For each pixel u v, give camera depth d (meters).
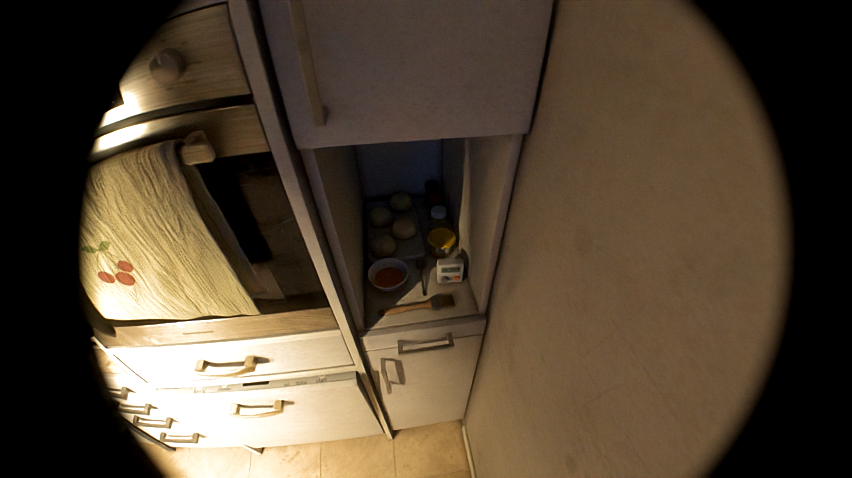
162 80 0.277
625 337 0.293
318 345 0.712
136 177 0.302
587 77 0.302
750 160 0.157
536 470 0.554
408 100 0.379
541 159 0.426
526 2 0.320
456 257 0.930
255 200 0.423
